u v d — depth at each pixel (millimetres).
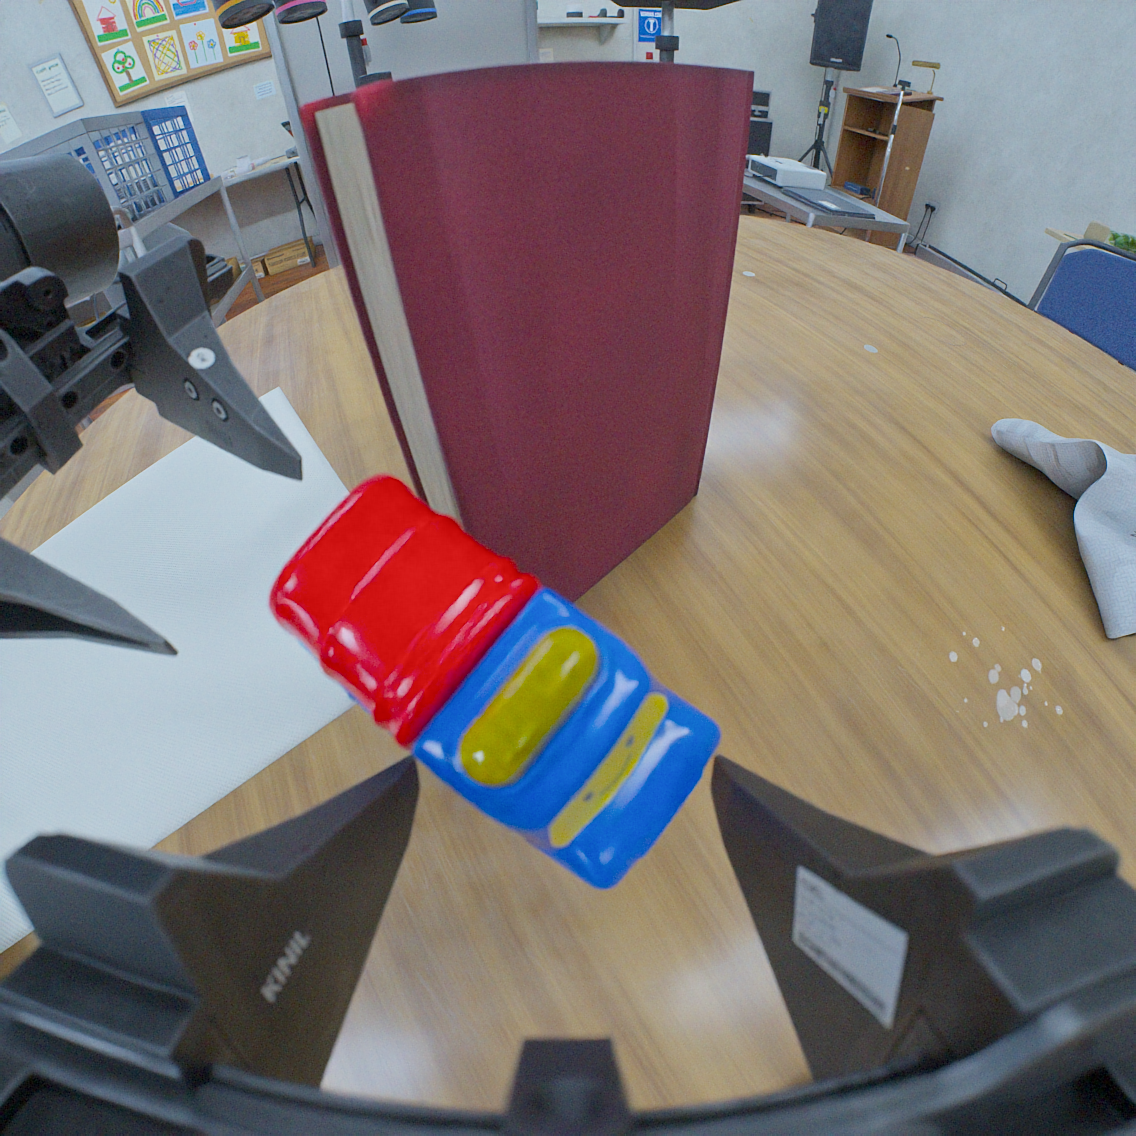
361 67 978
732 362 391
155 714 222
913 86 2286
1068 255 822
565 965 160
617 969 158
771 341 414
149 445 378
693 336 197
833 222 1395
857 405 357
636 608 257
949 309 490
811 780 199
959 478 308
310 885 65
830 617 248
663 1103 124
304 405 385
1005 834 169
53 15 1375
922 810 184
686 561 273
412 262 100
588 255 133
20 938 140
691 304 183
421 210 92
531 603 92
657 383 199
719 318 204
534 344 141
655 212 139
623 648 89
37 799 184
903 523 284
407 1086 128
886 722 211
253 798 198
